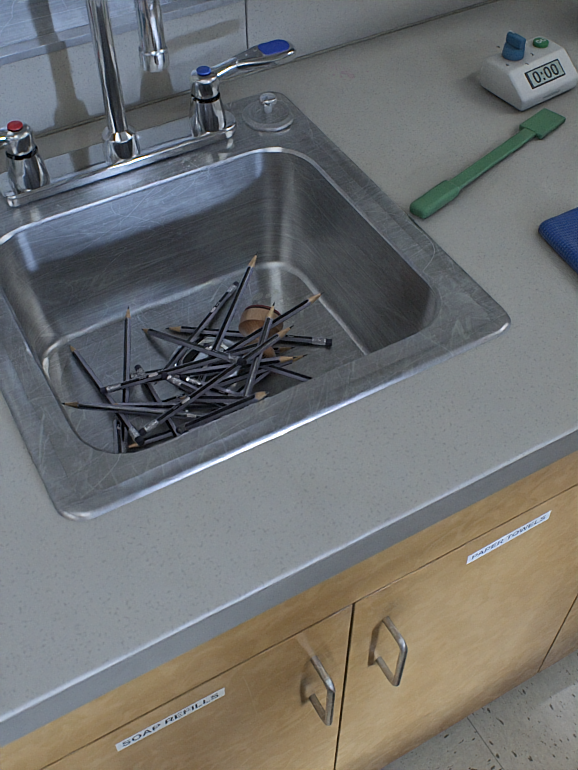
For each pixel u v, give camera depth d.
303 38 1.084
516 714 1.477
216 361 0.915
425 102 1.038
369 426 0.729
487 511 0.843
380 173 0.950
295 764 1.088
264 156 0.981
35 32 0.933
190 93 1.052
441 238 0.881
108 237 0.948
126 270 0.986
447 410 0.740
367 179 0.937
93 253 0.951
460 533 0.846
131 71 0.998
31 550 0.656
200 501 0.683
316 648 0.861
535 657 1.334
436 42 1.126
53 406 0.741
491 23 1.156
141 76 1.009
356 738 1.145
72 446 0.714
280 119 0.998
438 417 0.735
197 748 0.883
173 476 0.694
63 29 0.946
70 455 0.708
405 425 0.730
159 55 0.732
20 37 0.929
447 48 1.116
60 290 0.959
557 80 1.027
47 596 0.632
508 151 0.962
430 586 0.903
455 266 0.849
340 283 0.993
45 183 0.912
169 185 0.945
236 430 0.724
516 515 0.889
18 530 0.667
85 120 1.010
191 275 1.037
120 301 1.009
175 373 0.917
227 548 0.656
